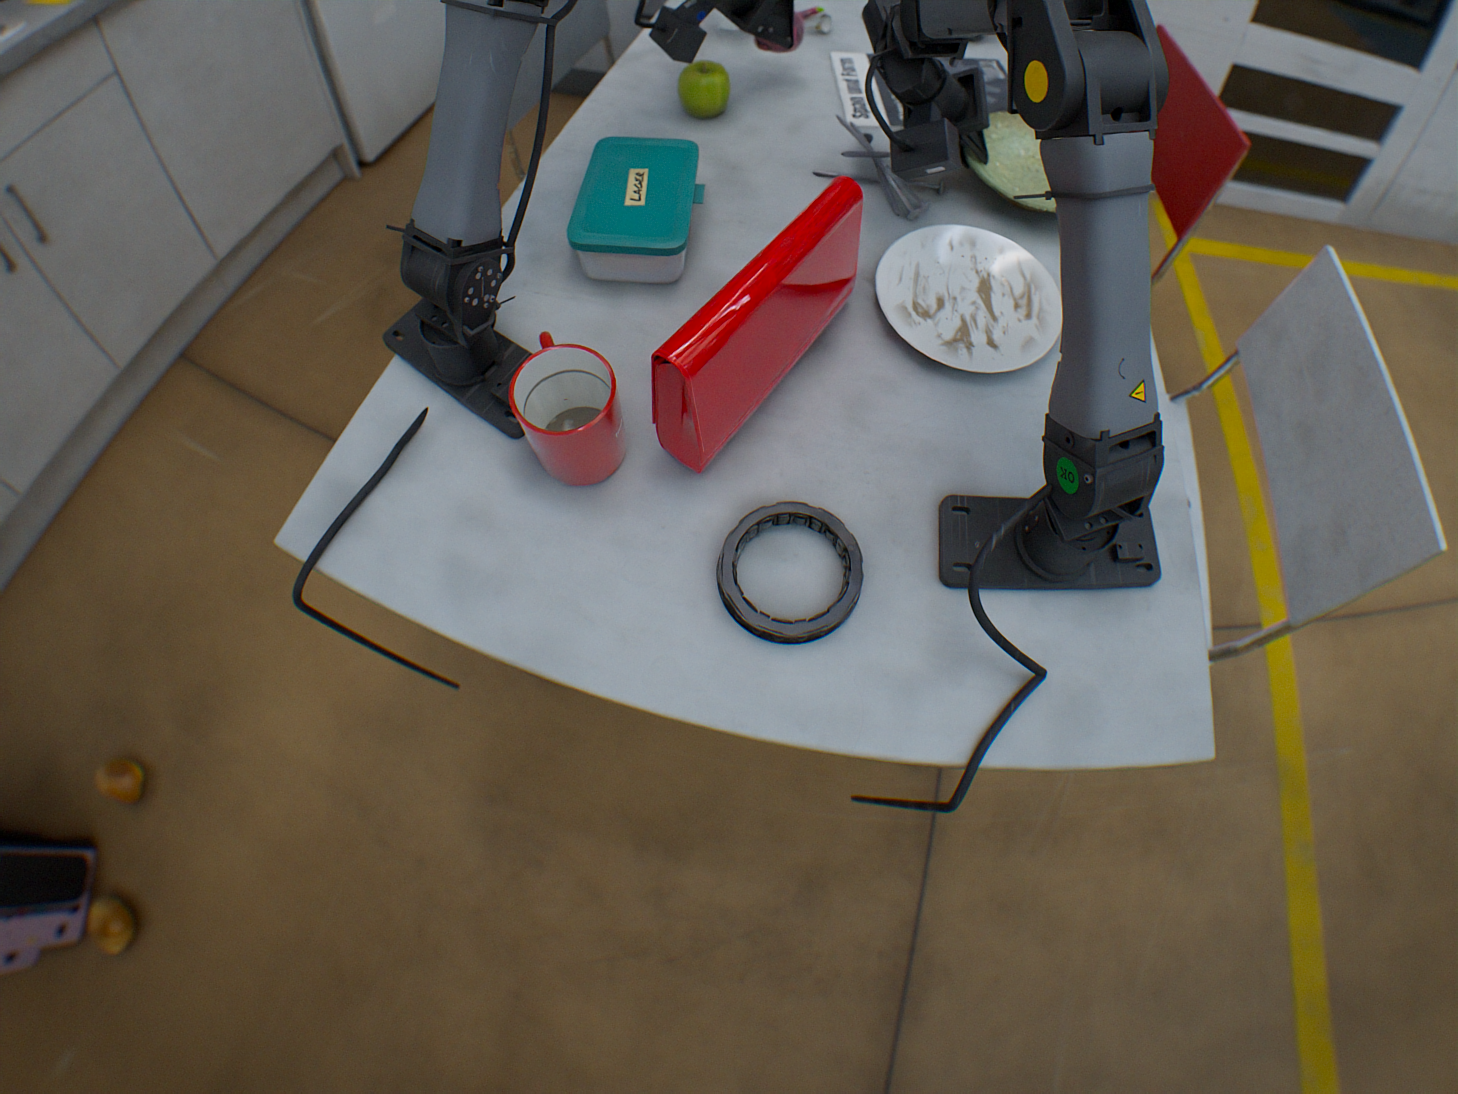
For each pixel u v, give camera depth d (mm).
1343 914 368
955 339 599
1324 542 450
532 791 680
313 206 1726
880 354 589
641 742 771
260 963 335
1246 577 943
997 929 501
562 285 639
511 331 587
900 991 435
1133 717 311
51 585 689
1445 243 1740
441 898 503
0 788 358
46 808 374
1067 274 383
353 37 1686
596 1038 365
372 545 400
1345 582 396
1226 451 1192
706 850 630
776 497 471
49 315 835
